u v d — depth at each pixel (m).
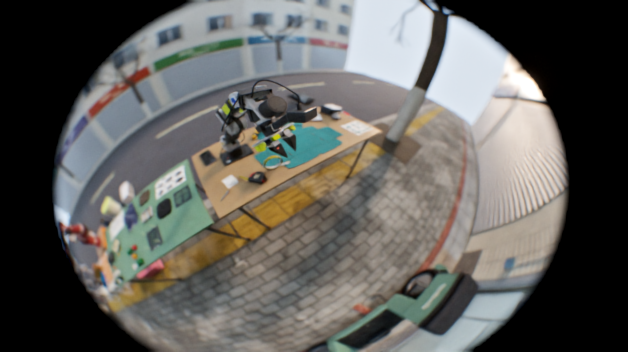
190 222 0.492
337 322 0.682
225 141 0.563
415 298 0.581
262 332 0.568
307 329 0.631
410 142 2.101
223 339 0.400
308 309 0.776
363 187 1.500
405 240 1.156
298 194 1.426
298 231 1.206
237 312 0.685
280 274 0.969
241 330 0.546
